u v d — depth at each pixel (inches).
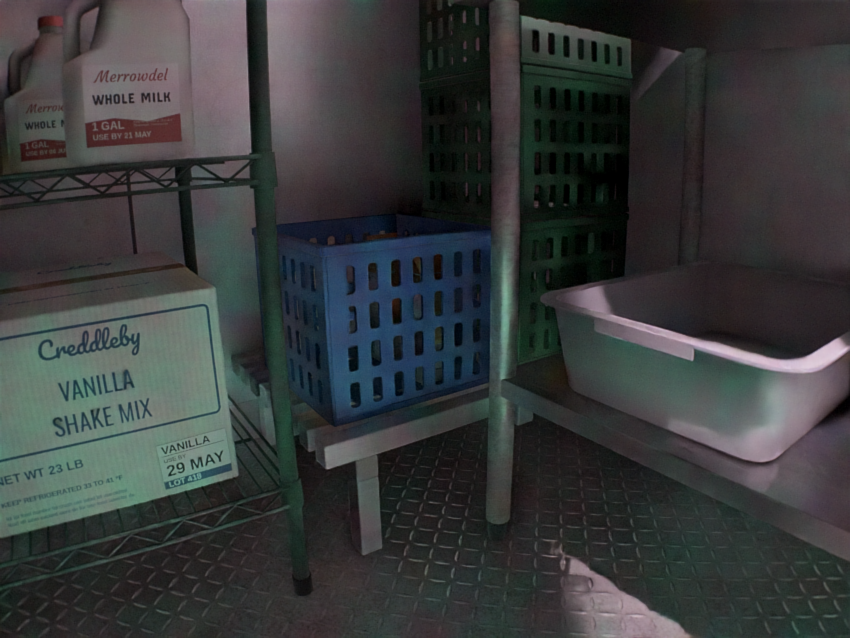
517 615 30.27
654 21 31.78
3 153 36.18
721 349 22.20
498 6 28.68
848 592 28.48
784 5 25.26
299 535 31.15
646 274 36.57
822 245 36.47
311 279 34.41
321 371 35.17
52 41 29.89
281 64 46.34
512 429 34.91
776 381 20.94
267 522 39.31
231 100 44.75
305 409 37.66
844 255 35.20
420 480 44.71
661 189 47.45
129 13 22.60
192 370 28.33
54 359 24.41
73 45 23.53
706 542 35.04
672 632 27.89
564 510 39.99
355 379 35.17
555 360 36.44
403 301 35.96
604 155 48.51
